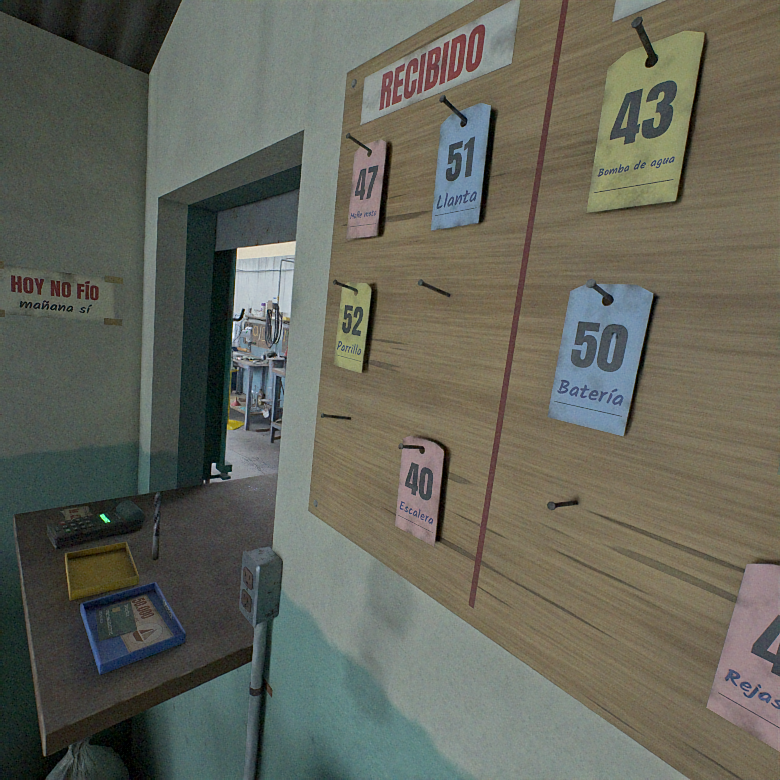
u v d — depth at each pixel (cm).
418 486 43.6
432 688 46.9
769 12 24.4
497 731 40.9
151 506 118.5
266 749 75.6
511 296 36.7
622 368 29.5
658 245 28.7
